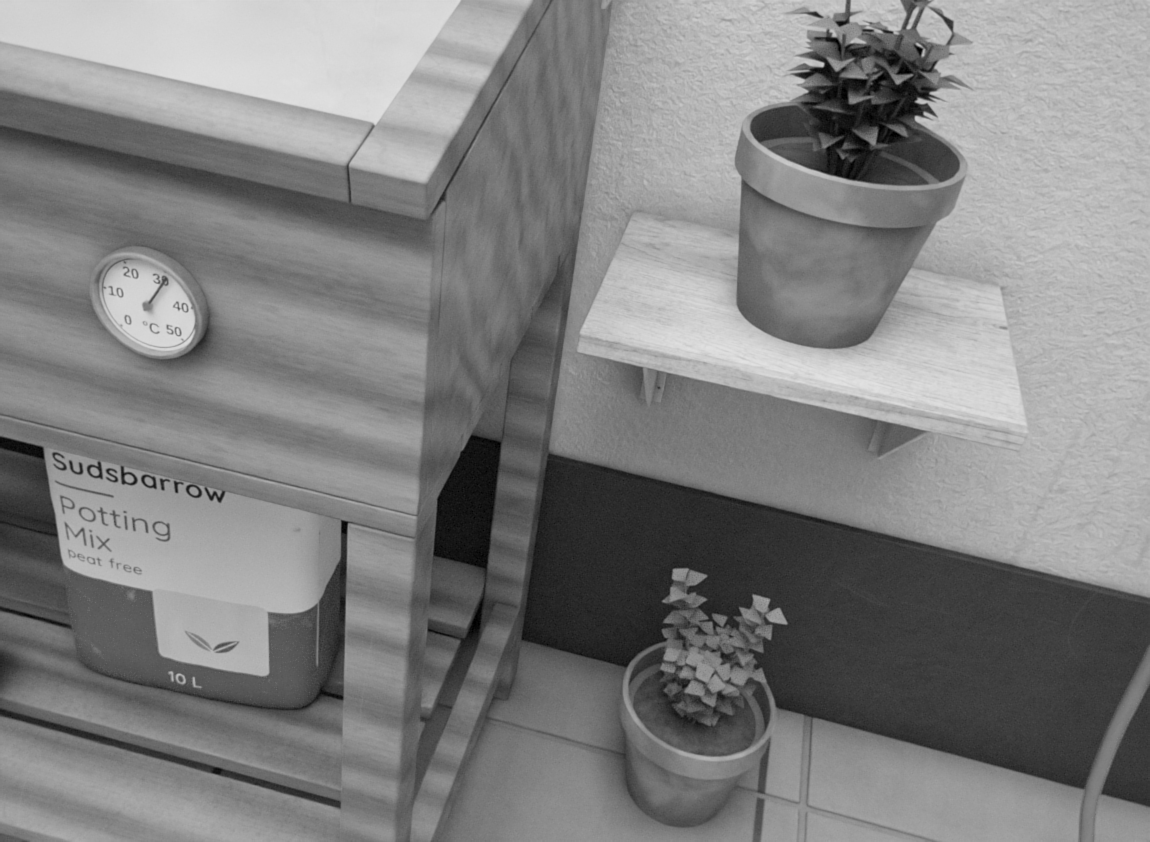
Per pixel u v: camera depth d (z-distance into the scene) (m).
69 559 1.052
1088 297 1.083
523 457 1.190
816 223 0.872
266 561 1.008
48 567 1.249
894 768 1.393
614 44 1.054
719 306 0.992
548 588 1.426
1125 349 1.102
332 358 0.634
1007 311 1.108
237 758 1.077
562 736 1.370
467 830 1.248
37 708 1.099
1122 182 1.020
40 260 0.643
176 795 1.038
